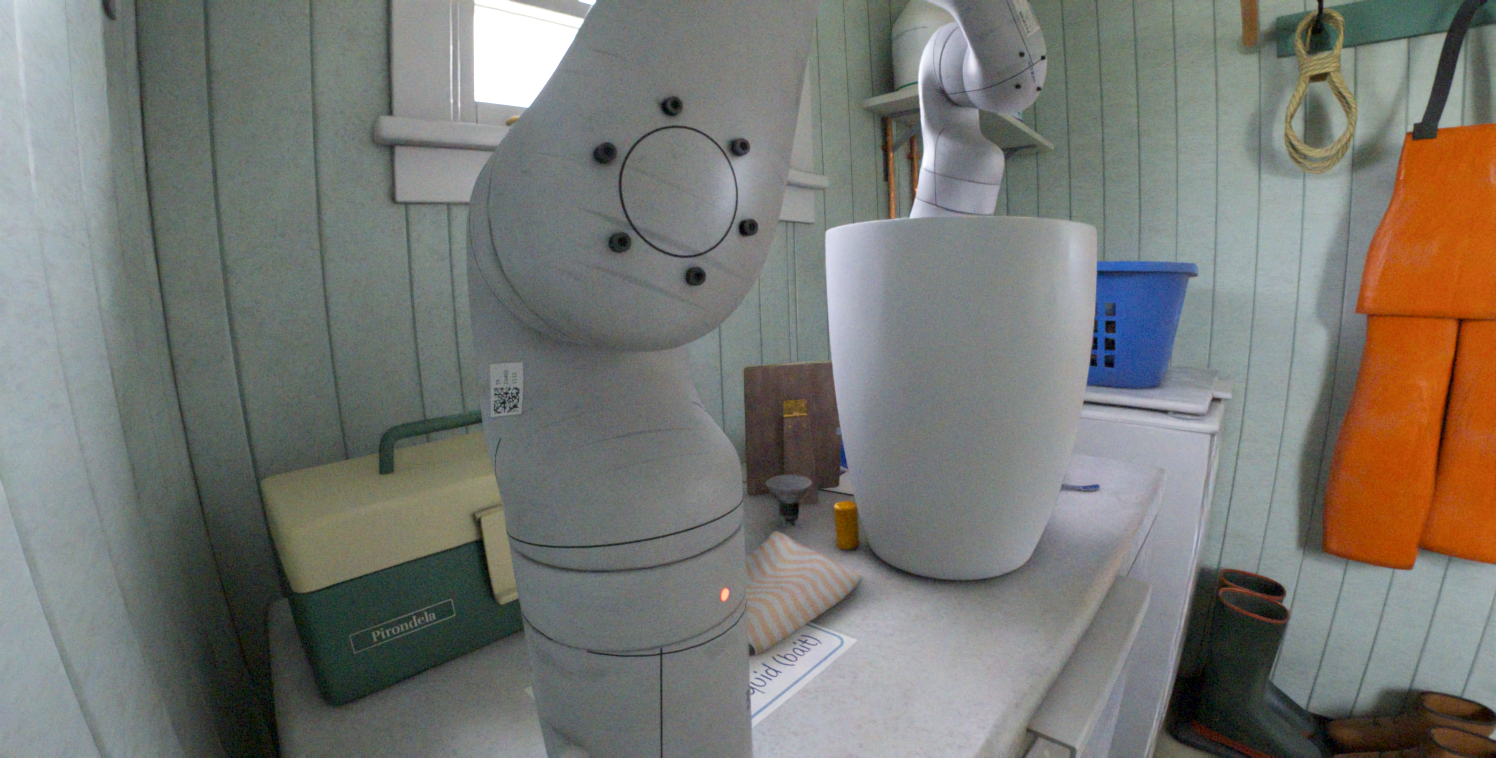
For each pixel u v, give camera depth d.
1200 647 1.369
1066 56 1.401
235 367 0.493
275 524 0.318
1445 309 0.860
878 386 0.466
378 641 0.347
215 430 0.484
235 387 0.494
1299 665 1.190
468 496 0.393
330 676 0.323
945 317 0.417
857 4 1.128
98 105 0.283
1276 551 1.216
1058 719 0.331
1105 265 0.946
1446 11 0.822
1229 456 1.278
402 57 0.550
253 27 0.458
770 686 0.368
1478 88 0.822
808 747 0.309
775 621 0.420
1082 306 0.424
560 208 0.142
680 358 0.251
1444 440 0.907
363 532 0.338
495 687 0.363
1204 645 1.360
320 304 0.544
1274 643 1.055
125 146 0.350
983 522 0.458
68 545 0.174
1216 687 1.152
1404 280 0.903
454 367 0.660
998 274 0.400
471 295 0.206
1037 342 0.411
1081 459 0.817
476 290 0.204
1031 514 0.465
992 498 0.449
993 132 1.316
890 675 0.372
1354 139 0.988
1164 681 0.873
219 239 0.470
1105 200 1.411
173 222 0.440
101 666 0.178
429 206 0.614
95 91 0.278
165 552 0.314
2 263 0.154
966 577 0.487
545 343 0.213
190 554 0.388
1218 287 1.246
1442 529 0.914
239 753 0.364
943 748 0.299
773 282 1.031
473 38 0.667
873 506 0.515
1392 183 0.953
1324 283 1.078
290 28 0.481
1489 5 0.775
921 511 0.473
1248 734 1.096
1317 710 1.164
